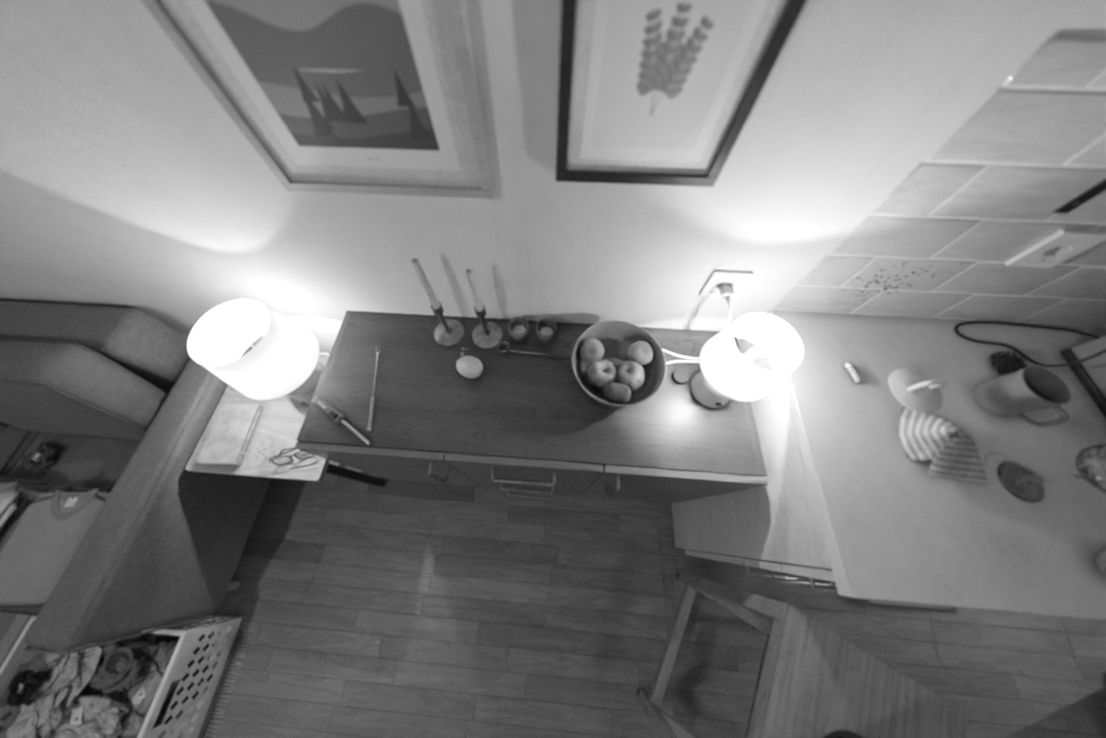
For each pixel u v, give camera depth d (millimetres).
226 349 958
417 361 970
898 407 765
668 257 755
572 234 718
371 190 634
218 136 584
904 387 712
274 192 680
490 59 458
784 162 551
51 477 1181
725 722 1191
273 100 511
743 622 1315
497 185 628
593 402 907
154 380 1212
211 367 813
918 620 1309
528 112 513
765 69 427
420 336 1007
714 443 854
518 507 1510
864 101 469
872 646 1277
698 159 543
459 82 472
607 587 1372
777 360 771
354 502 1530
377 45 441
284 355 898
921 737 663
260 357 847
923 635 1289
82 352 970
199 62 468
